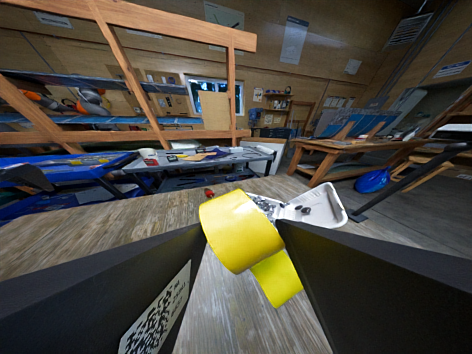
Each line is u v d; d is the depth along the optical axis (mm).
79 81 694
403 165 1487
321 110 3101
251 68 2076
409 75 2407
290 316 193
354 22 2049
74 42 1419
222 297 213
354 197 1471
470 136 194
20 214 658
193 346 166
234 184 610
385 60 2645
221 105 872
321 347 166
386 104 2783
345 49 2293
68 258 273
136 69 1692
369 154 3601
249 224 64
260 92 2381
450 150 212
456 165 2116
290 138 3226
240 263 61
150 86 779
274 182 634
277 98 2561
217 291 221
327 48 2196
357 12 1970
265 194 525
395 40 2076
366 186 1460
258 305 204
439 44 2060
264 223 65
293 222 65
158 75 1796
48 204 740
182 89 843
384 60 2658
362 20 2062
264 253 65
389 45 2049
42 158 734
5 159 687
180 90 868
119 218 388
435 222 1102
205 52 1785
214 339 172
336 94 2906
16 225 359
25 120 715
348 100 3129
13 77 617
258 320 188
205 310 198
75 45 1434
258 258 65
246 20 1685
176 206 446
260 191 548
